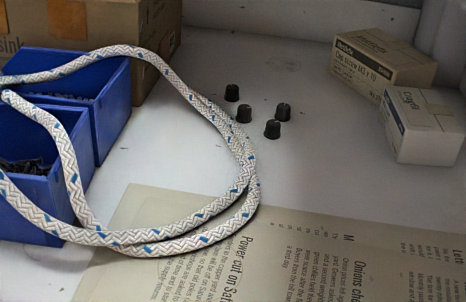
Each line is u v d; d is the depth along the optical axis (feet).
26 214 1.115
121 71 1.622
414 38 2.511
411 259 1.341
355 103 2.069
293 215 1.463
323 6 2.462
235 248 1.334
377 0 2.420
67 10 1.690
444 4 2.072
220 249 1.326
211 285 1.224
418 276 1.291
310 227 1.429
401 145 1.696
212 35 2.530
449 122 1.719
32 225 1.239
